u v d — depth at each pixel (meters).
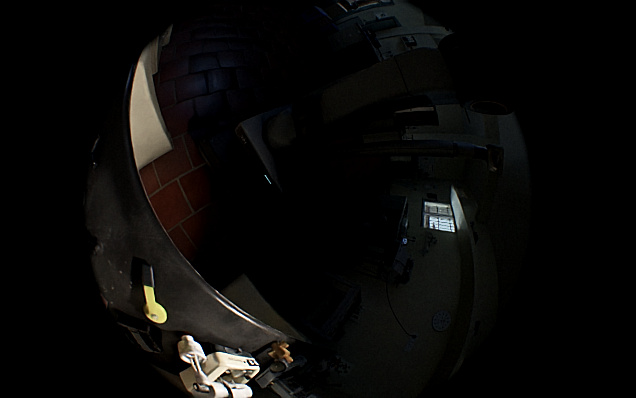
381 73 0.117
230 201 0.894
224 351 0.140
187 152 0.618
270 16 0.510
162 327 0.073
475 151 0.155
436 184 3.248
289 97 1.110
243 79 0.746
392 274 1.335
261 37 0.648
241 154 0.680
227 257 0.897
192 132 0.609
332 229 1.881
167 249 0.124
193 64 0.385
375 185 3.091
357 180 2.299
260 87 0.878
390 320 1.082
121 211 0.060
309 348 0.452
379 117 0.358
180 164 0.597
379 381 0.399
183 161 0.609
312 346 0.475
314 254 1.655
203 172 0.725
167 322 0.088
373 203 2.769
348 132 0.471
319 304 1.639
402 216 2.145
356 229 2.423
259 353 0.241
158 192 0.503
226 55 0.539
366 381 0.461
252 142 0.387
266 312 0.643
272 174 0.457
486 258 0.765
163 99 0.353
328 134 0.312
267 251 1.164
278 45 0.823
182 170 0.614
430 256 1.576
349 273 1.981
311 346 0.465
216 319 0.171
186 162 0.626
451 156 0.226
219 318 0.177
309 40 1.084
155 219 0.115
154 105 0.152
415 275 1.459
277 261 1.256
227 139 0.605
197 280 0.159
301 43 1.013
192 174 0.670
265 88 0.912
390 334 0.917
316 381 0.304
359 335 1.064
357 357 0.803
